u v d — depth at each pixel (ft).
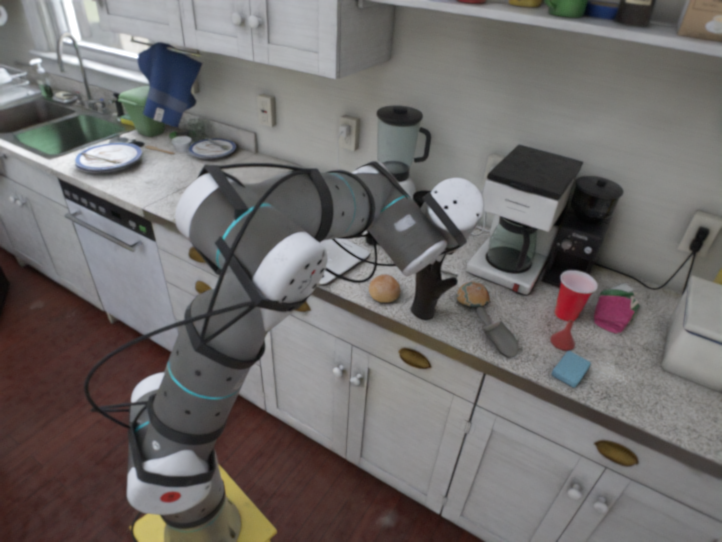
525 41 4.433
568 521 4.472
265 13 4.559
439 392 4.545
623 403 3.642
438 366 4.376
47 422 6.744
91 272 7.595
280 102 6.356
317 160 6.512
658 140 4.246
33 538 5.490
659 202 4.494
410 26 4.939
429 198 2.817
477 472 4.880
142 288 6.871
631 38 3.342
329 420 5.932
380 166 2.948
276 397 6.349
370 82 5.507
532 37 4.385
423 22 4.848
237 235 1.712
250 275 1.788
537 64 4.477
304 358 5.541
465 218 2.772
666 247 4.658
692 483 3.522
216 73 6.707
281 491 6.112
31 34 8.683
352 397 5.365
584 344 4.135
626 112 4.275
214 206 1.853
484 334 4.189
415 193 5.139
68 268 8.112
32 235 8.214
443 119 5.258
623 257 4.938
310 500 6.034
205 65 6.743
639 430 3.464
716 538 3.647
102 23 5.887
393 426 5.266
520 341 4.137
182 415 2.079
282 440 6.700
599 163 4.616
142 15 5.485
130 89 7.826
